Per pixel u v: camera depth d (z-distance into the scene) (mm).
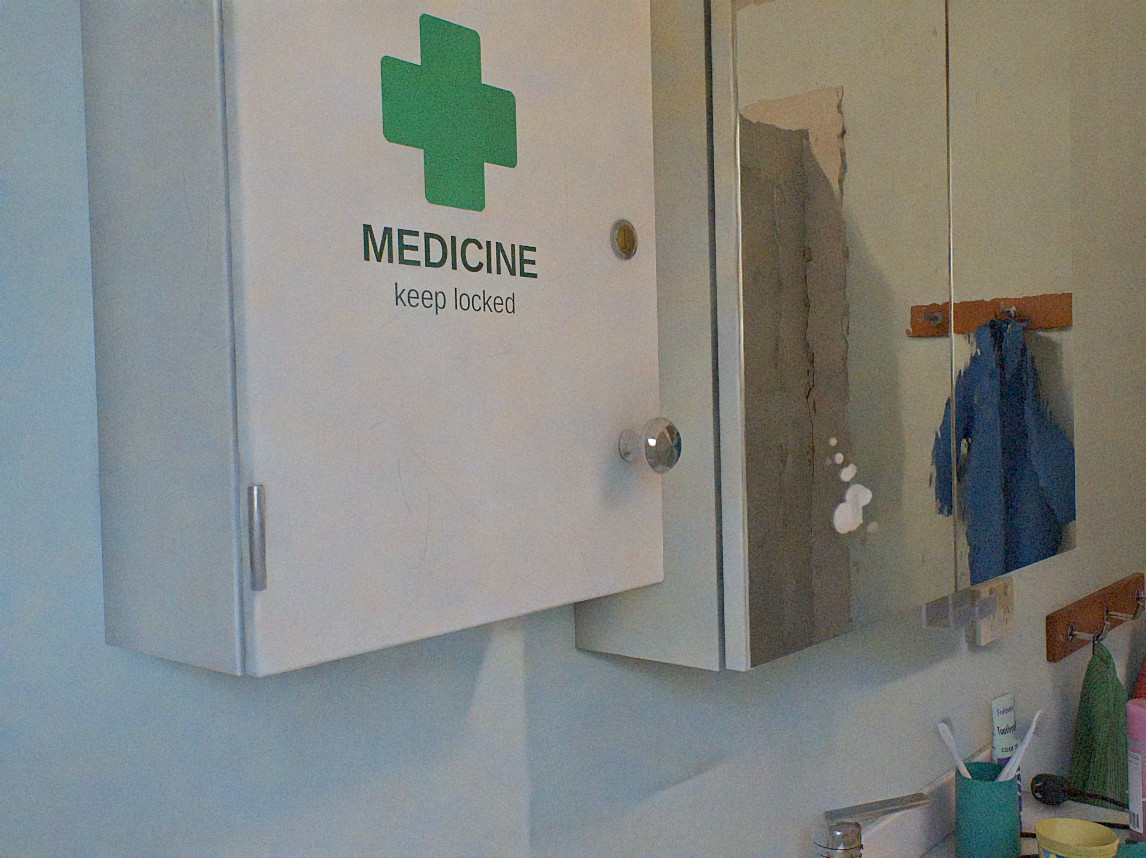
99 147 548
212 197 485
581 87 642
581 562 640
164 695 588
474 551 574
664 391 779
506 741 785
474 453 575
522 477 602
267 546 480
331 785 670
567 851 835
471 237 574
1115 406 1958
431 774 731
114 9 533
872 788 1225
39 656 539
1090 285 1849
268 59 482
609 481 660
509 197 596
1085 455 1824
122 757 571
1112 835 1119
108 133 541
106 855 564
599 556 652
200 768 604
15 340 531
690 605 771
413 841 719
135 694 576
